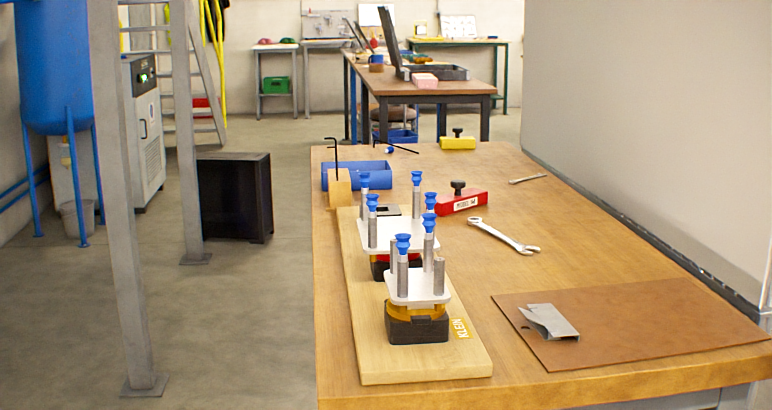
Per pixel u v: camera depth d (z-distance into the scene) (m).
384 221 1.080
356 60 5.062
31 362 2.506
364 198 1.073
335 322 0.923
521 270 1.100
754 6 1.149
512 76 8.875
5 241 3.854
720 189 1.310
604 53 1.831
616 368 0.791
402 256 0.784
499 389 0.764
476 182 1.646
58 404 2.232
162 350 2.658
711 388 0.803
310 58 8.530
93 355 2.593
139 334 2.289
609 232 1.279
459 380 0.776
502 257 1.158
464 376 0.776
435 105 8.871
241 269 3.516
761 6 1.128
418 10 8.511
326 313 0.950
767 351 0.807
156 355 2.616
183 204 3.517
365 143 4.458
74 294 3.167
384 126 3.336
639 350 0.825
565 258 1.150
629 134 1.711
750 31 1.171
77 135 4.240
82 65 3.653
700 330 0.870
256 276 3.426
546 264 1.124
